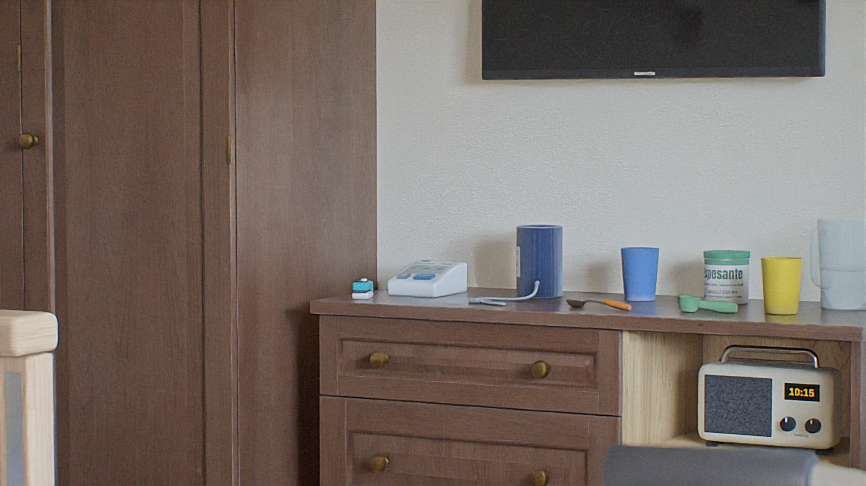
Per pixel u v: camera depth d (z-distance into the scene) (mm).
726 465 1187
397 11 4461
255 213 4072
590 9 4176
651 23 4117
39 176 4207
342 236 4368
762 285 4114
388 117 4486
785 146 4076
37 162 4207
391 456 4044
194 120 4031
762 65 4015
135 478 4140
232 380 4019
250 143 4049
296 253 4209
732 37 4040
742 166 4120
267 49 4093
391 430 4040
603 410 3828
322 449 4115
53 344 2629
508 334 3910
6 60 4229
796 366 3862
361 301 4069
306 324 4251
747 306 3948
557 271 4140
